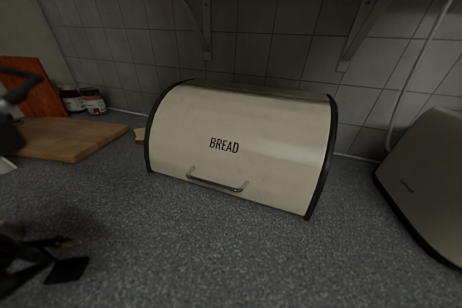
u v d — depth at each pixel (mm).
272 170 293
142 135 531
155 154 366
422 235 272
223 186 289
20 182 346
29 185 340
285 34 412
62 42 661
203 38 442
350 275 232
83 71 705
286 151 286
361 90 420
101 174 381
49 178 361
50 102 616
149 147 366
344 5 353
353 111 450
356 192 379
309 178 277
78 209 298
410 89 388
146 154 370
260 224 294
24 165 393
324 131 281
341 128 483
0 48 553
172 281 214
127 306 191
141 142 504
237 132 311
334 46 393
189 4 446
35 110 626
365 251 263
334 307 201
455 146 252
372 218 319
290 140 287
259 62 464
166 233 269
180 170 359
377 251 264
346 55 380
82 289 202
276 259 245
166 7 469
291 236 277
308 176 277
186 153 339
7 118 120
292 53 427
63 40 654
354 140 488
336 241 274
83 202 312
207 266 232
